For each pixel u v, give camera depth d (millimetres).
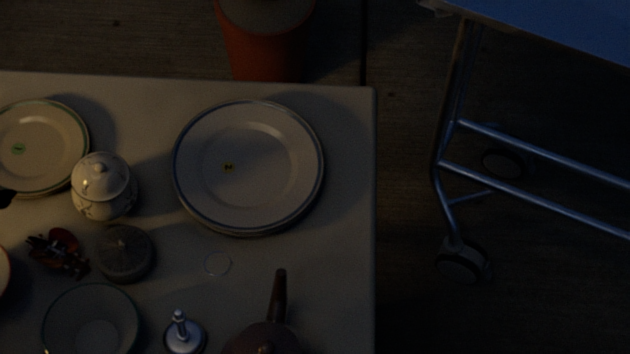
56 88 1801
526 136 2638
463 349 2376
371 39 2766
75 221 1685
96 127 1767
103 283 1569
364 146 1760
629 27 1676
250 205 1684
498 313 2418
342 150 1756
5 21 2766
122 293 1565
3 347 1588
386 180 2572
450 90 2037
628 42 1663
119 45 2740
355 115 1788
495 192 2268
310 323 1613
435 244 2495
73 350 1573
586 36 1667
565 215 2235
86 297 1579
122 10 2792
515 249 2493
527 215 2535
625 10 1691
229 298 1629
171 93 1801
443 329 2397
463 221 2524
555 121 2660
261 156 1727
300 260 1661
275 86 1812
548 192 2566
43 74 1813
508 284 2451
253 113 1755
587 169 2282
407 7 2816
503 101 2684
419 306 2421
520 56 2750
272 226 1655
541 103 2684
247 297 1631
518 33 1658
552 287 2451
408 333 2390
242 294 1633
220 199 1687
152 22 2776
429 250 2487
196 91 1804
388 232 2507
